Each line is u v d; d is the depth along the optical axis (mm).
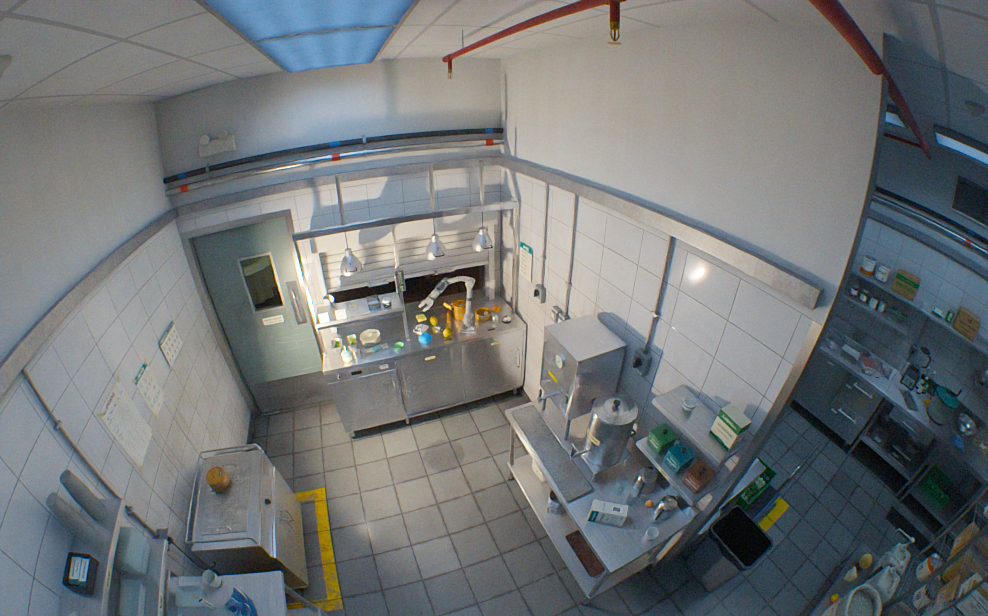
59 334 865
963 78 341
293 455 2955
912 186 1923
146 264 1772
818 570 1577
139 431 1342
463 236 3317
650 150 1583
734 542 1838
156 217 1947
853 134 701
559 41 1906
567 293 2543
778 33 813
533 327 3227
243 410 3070
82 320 1053
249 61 1573
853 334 2844
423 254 3231
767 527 2089
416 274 3252
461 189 3172
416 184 2998
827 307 915
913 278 1981
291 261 2895
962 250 1473
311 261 2920
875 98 587
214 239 2525
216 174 2286
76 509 657
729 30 988
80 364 983
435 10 1229
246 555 1444
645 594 1853
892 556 956
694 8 929
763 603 1532
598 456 1873
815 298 923
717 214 1315
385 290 5552
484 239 2960
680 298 1603
